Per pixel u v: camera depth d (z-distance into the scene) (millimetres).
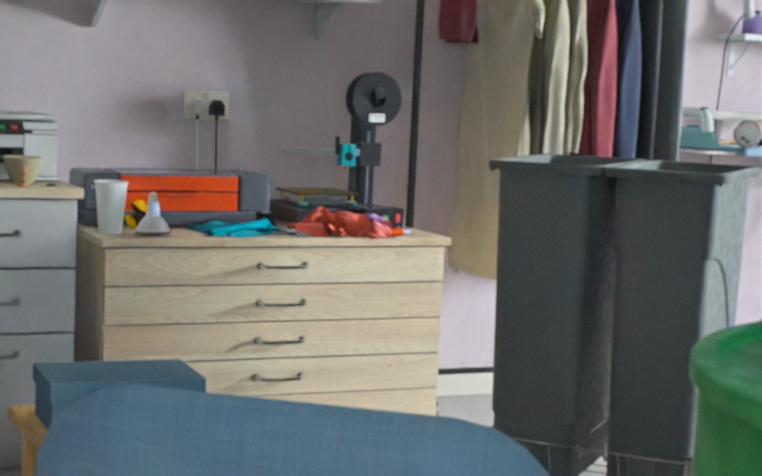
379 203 4853
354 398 4123
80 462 1074
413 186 4572
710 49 5273
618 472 3457
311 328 4044
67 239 3840
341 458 1019
